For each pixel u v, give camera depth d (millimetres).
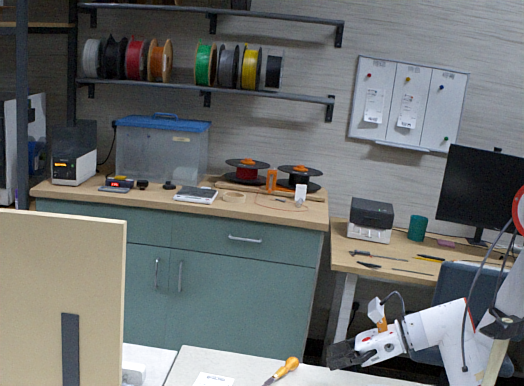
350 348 1442
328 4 2465
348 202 2873
